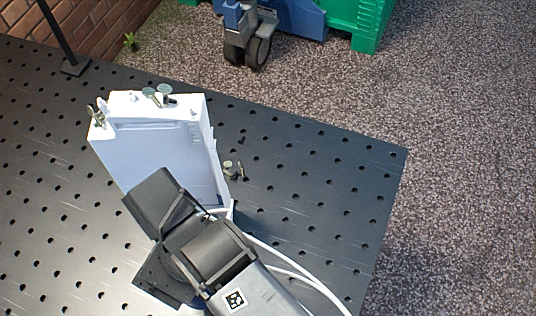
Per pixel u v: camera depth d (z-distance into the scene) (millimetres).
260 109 995
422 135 1784
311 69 1979
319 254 824
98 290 805
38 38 1592
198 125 565
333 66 1983
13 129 1002
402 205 1637
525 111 1823
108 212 885
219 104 1007
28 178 933
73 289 807
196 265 391
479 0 2181
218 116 990
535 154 1716
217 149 948
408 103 1866
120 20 2008
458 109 1841
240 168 912
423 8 2157
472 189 1654
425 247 1551
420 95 1885
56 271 828
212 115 992
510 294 1446
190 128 574
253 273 386
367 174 903
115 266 828
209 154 626
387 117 1835
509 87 1891
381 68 1968
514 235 1552
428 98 1875
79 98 1037
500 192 1641
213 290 406
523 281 1465
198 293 380
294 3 1884
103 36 1944
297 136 955
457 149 1744
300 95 1909
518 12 2132
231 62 2020
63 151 964
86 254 842
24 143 980
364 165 913
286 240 841
